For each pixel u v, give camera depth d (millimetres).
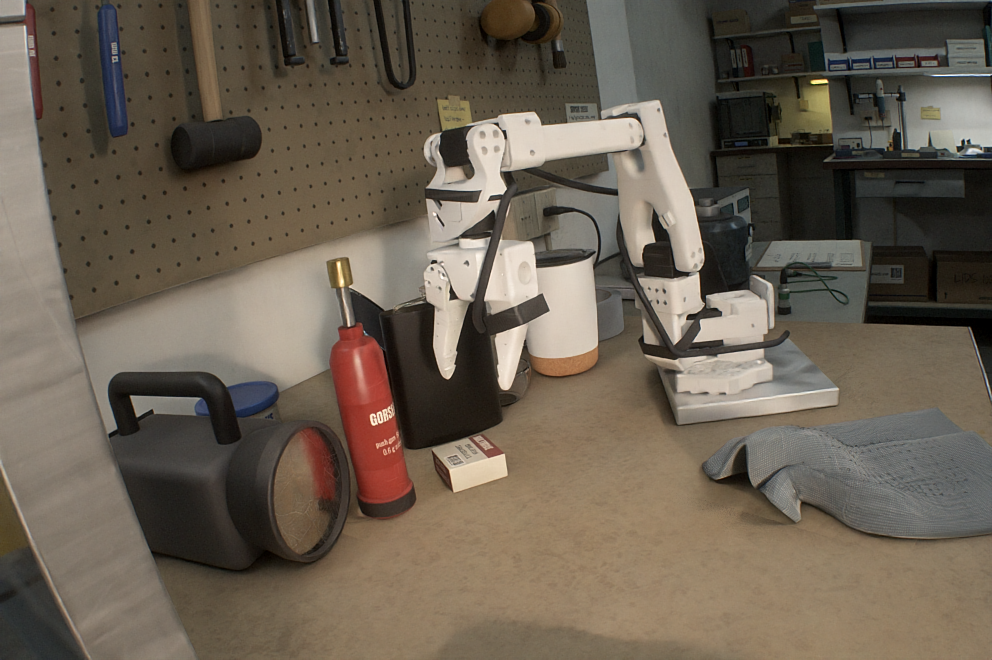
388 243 946
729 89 4981
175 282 635
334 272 424
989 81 2586
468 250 417
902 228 3084
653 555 375
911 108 2870
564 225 1393
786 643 281
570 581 364
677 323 540
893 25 2781
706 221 1015
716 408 532
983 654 231
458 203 416
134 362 621
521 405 636
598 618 328
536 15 1108
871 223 3173
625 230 557
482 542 417
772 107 4509
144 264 603
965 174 2806
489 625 335
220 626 349
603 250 1561
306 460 417
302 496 409
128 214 584
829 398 519
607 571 367
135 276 595
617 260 1488
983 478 357
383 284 941
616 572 365
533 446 545
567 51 1336
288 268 795
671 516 412
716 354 539
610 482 469
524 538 415
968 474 365
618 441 531
